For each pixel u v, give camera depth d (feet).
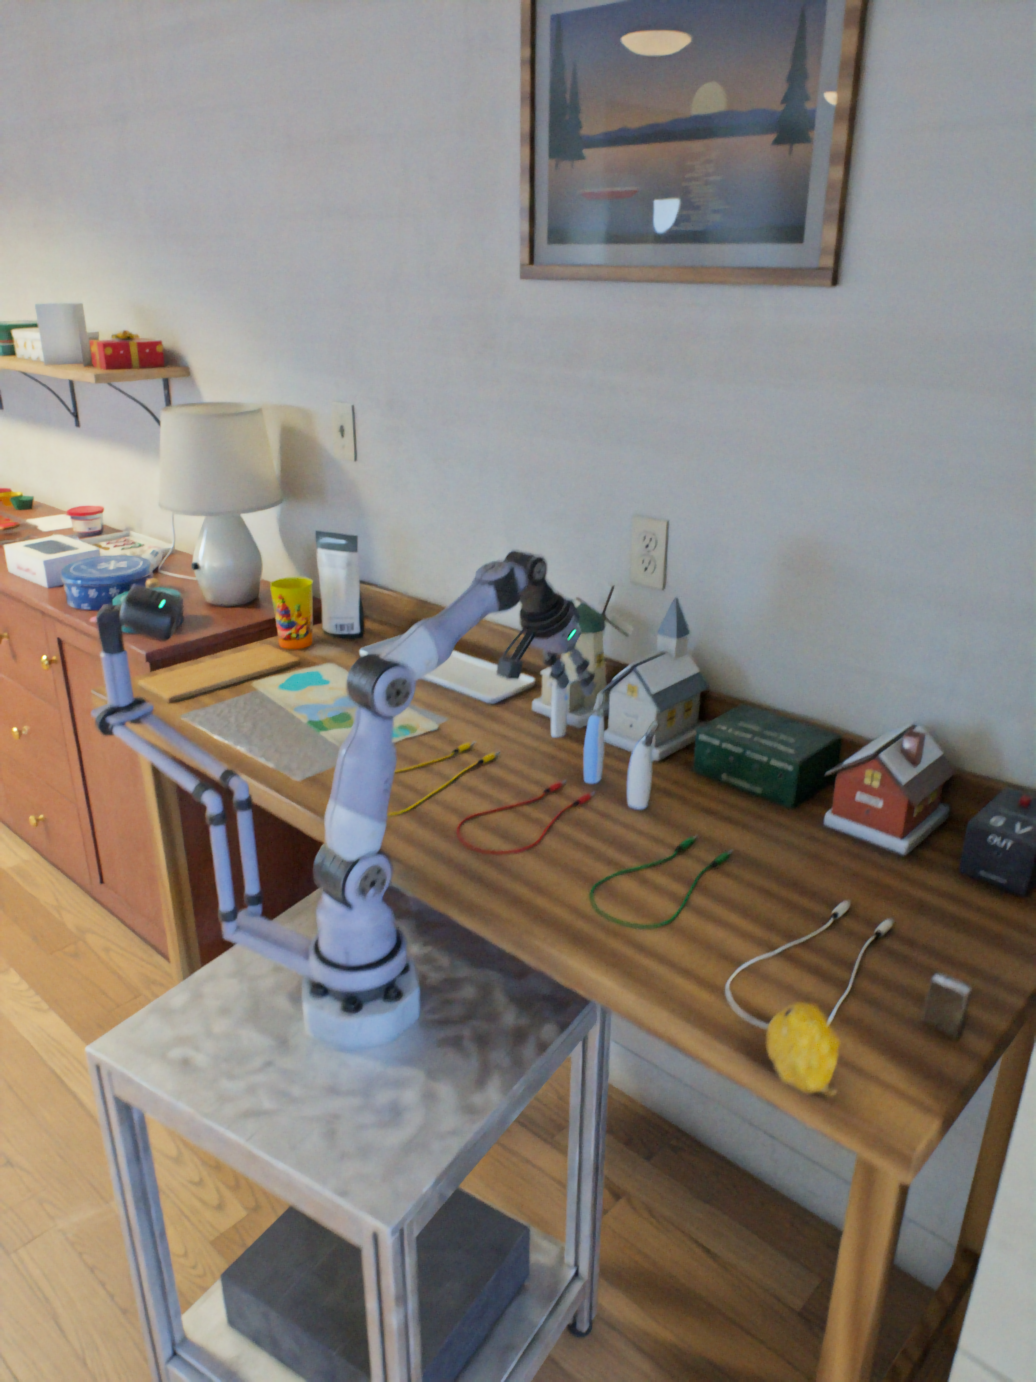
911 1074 3.222
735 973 3.661
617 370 5.383
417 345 6.341
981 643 4.480
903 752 4.409
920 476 4.459
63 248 9.005
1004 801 4.351
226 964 4.608
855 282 4.417
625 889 4.163
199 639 6.882
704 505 5.250
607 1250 5.830
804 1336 5.365
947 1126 3.128
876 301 4.379
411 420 6.567
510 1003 4.381
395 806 4.781
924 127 4.061
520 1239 4.951
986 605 4.419
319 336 6.957
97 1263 5.726
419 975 4.548
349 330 6.732
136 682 6.150
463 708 5.828
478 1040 4.172
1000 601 4.374
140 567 7.547
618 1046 6.870
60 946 8.368
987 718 4.554
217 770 4.295
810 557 4.925
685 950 3.797
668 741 5.279
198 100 7.141
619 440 5.500
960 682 4.592
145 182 7.861
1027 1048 4.589
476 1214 5.078
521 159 5.355
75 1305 5.493
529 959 3.898
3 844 9.813
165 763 4.277
